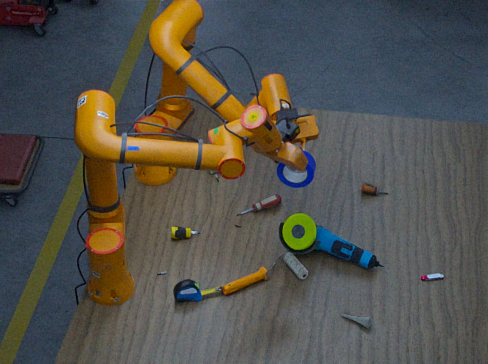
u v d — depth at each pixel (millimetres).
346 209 3690
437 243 3553
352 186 3781
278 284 3428
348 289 3404
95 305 3377
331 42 6068
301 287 3415
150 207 3722
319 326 3289
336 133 4012
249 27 6207
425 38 6076
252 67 5898
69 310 4556
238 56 5983
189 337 3267
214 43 6088
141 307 3366
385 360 3181
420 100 5631
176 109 3768
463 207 3684
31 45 6117
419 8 6320
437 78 5778
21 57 6026
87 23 6281
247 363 3185
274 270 3476
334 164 3875
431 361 3174
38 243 4874
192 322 3313
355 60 5926
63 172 5252
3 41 6156
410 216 3656
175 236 3575
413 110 5567
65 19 6320
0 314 4548
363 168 3854
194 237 3602
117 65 5944
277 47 6042
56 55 6033
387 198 3729
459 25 6170
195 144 3088
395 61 5909
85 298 3401
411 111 5560
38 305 4583
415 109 5573
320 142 3974
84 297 3404
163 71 3694
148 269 3493
